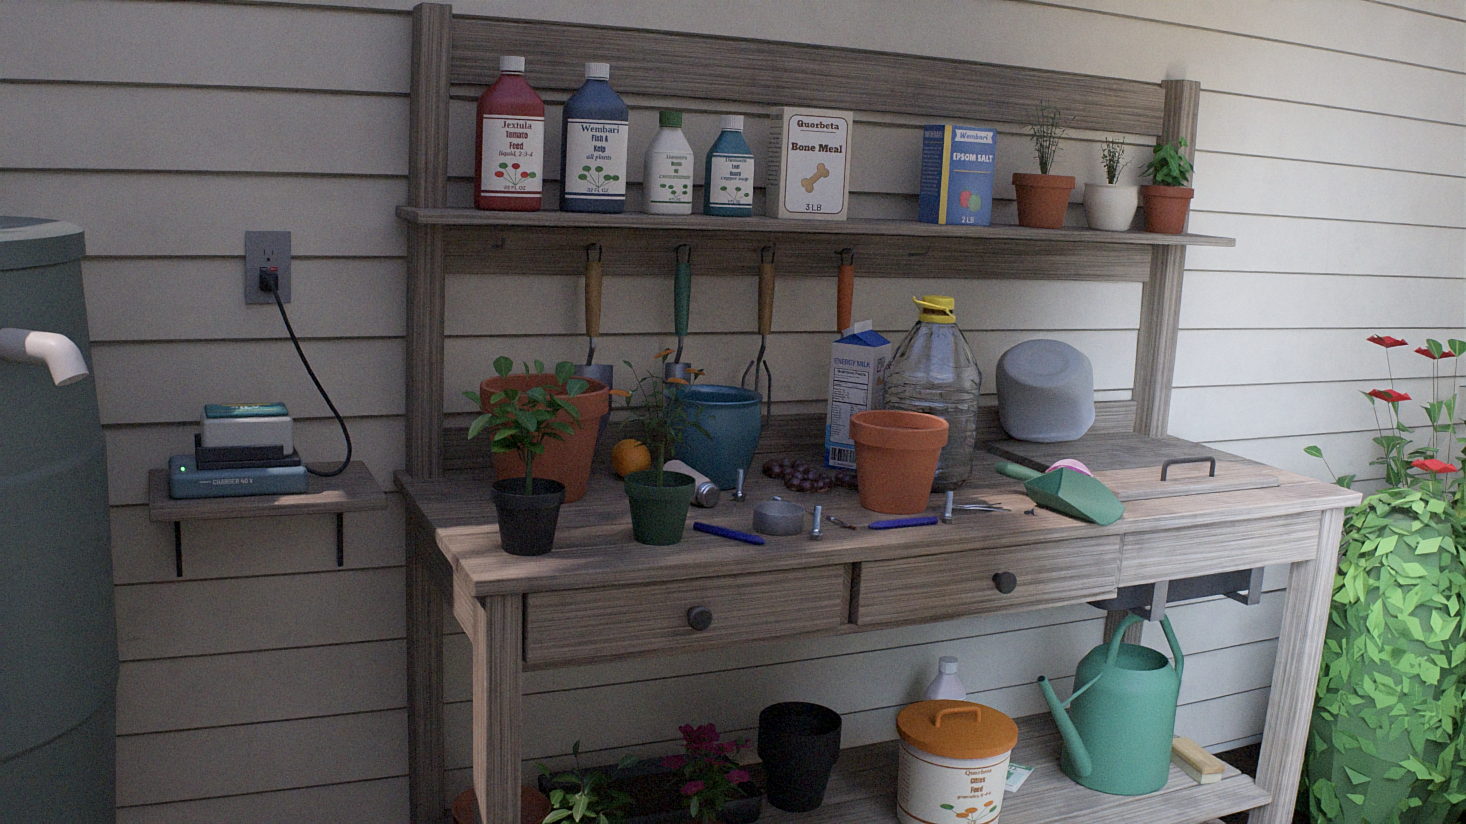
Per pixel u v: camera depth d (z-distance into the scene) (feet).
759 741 7.523
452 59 6.626
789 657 8.231
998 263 8.274
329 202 6.579
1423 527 8.065
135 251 6.204
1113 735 7.777
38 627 4.744
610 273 7.203
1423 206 10.043
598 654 5.596
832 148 7.215
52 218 6.022
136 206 6.183
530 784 7.653
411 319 6.683
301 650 6.943
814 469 7.472
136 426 6.380
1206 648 9.845
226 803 6.907
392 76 6.579
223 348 6.491
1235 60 8.923
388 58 6.560
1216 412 9.436
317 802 7.122
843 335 7.699
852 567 6.159
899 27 7.751
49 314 4.779
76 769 5.041
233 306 6.461
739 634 5.872
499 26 6.695
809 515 6.490
